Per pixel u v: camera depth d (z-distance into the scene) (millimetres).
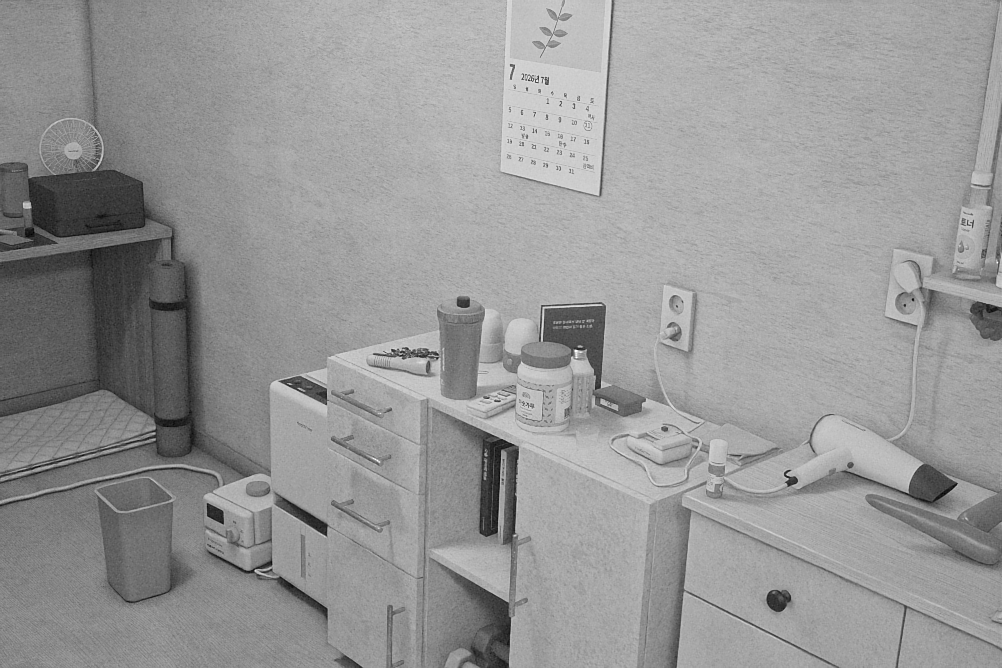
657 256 2638
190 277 4063
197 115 3855
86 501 3818
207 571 3453
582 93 2699
